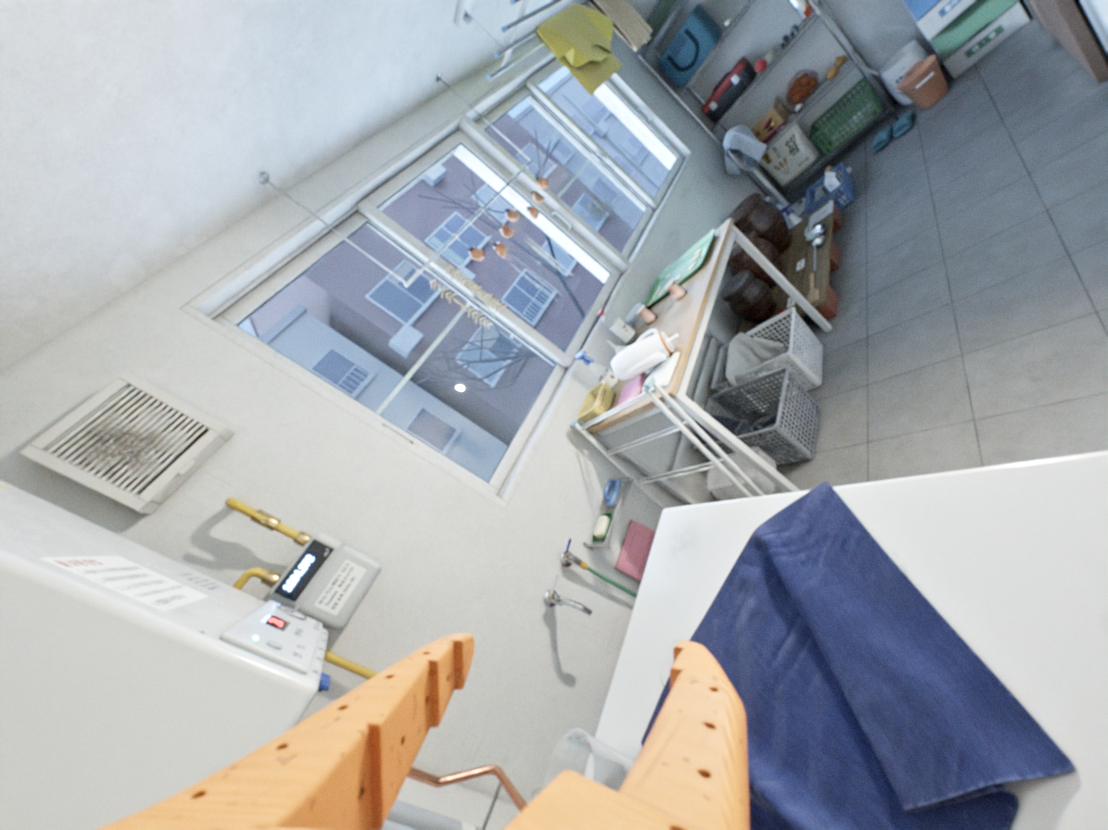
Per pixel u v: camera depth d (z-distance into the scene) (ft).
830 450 5.132
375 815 0.203
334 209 4.743
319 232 4.774
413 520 4.116
